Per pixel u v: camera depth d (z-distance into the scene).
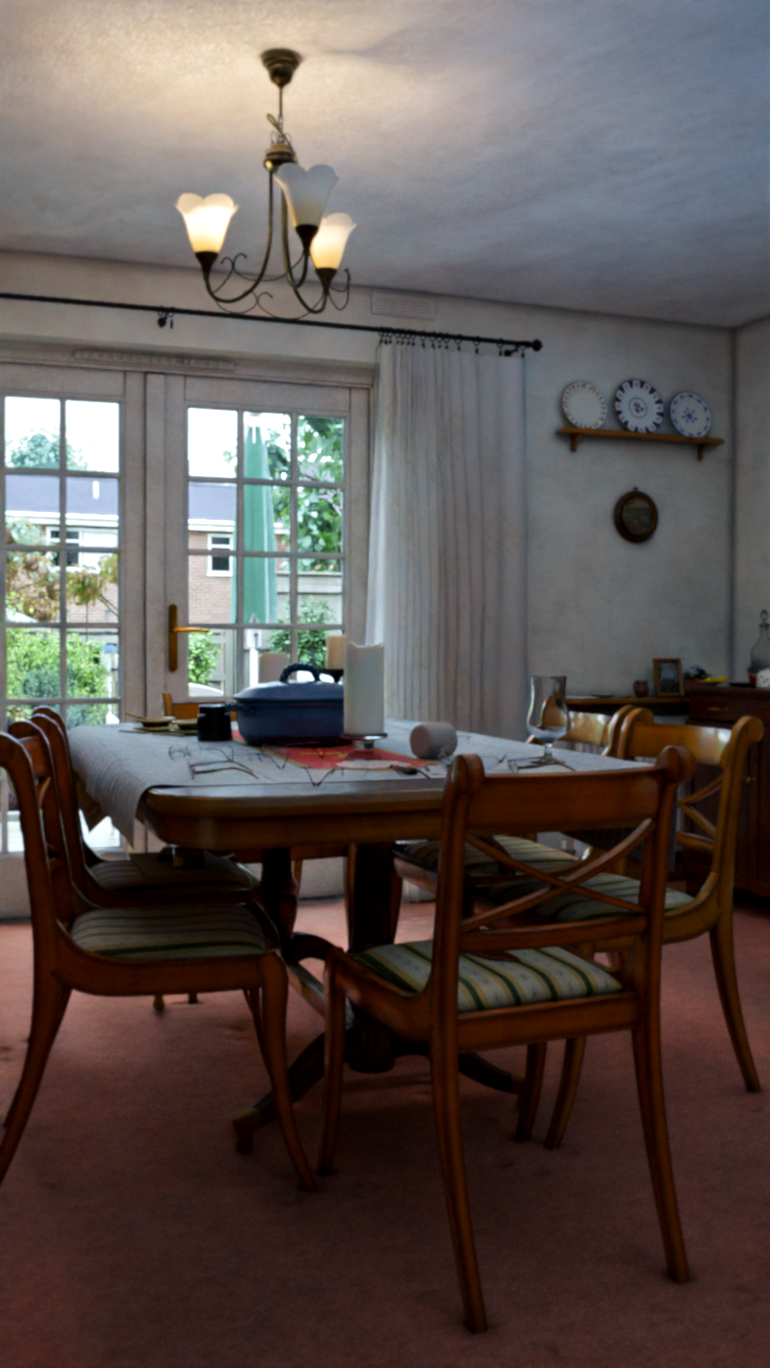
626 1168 2.332
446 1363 1.686
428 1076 2.840
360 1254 1.998
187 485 4.578
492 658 4.775
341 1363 1.685
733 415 5.235
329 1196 2.213
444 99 3.004
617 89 2.937
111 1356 1.695
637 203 3.720
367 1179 2.286
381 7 2.555
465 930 1.849
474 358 4.666
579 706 4.979
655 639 5.130
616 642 5.064
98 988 2.172
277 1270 1.944
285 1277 1.922
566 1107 2.433
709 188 3.585
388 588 4.595
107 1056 2.964
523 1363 1.685
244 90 2.954
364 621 4.830
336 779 2.268
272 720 2.891
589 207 3.760
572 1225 2.099
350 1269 1.949
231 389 4.615
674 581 5.154
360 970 2.126
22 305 4.200
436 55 2.771
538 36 2.677
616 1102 2.674
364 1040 2.563
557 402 4.936
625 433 4.965
